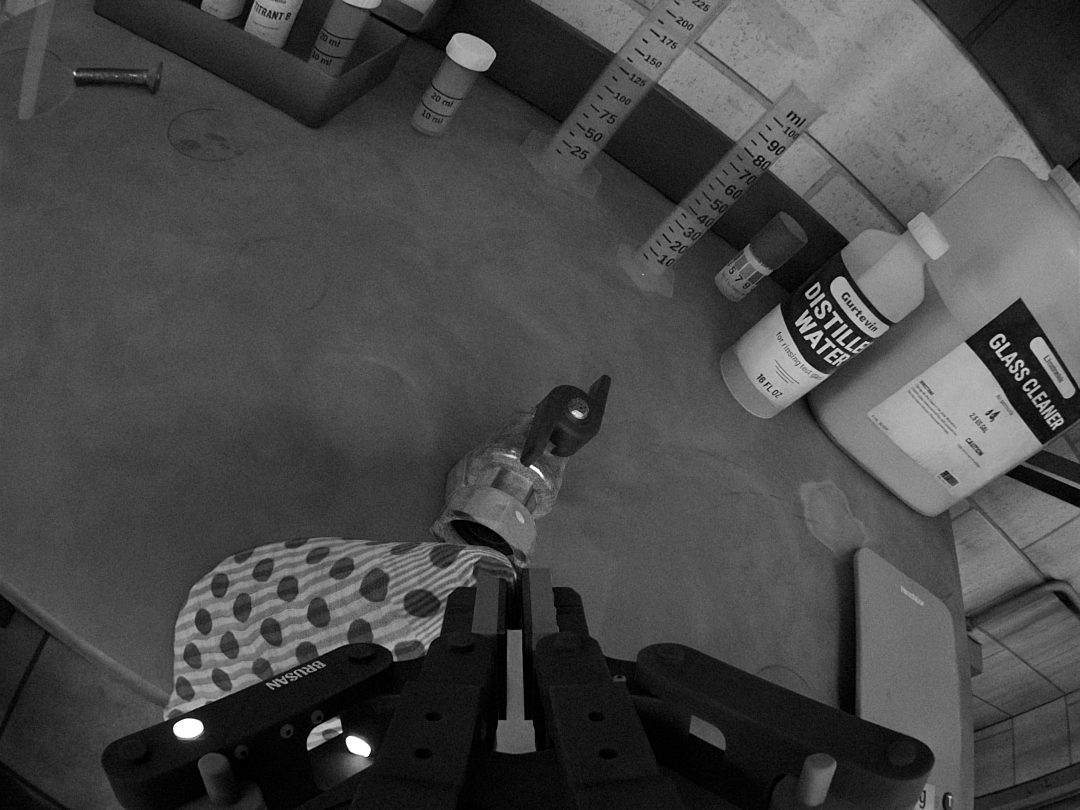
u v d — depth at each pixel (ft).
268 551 0.651
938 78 1.633
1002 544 3.073
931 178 1.891
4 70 0.899
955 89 1.636
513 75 1.875
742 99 1.913
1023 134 1.638
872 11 1.557
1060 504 2.744
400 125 1.503
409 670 0.377
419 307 1.208
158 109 1.102
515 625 0.485
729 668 0.350
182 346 0.894
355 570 0.574
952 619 1.605
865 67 1.702
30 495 0.648
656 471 1.316
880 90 1.739
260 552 0.653
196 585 0.653
